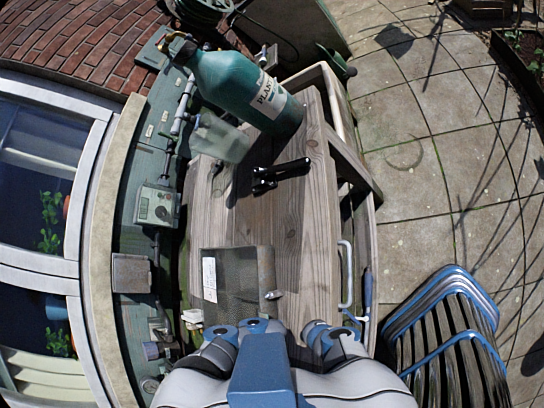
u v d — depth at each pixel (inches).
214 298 12.83
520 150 16.90
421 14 31.52
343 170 21.97
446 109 29.90
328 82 30.09
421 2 30.45
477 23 17.89
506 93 17.74
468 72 24.70
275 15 36.41
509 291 15.44
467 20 20.21
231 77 8.36
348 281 11.98
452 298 17.65
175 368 2.03
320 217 10.78
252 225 14.23
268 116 11.27
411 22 34.53
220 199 17.74
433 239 29.81
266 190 13.96
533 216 14.13
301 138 12.75
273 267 11.93
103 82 15.56
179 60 7.15
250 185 15.23
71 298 11.30
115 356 11.39
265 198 13.87
